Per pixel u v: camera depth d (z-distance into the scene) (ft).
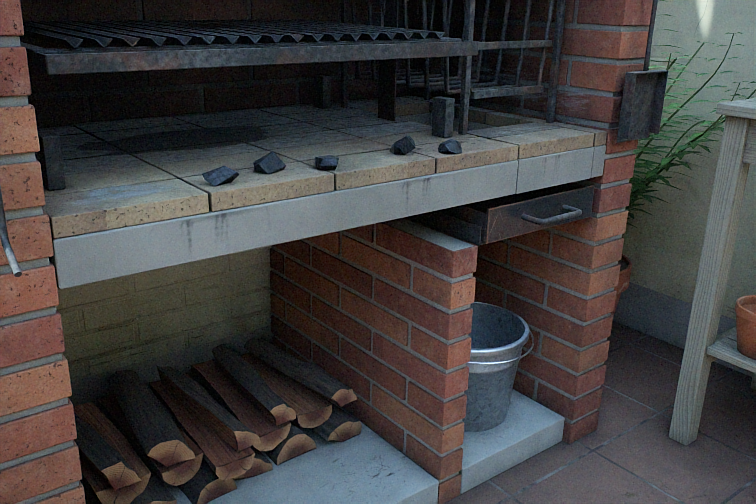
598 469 5.771
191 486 4.976
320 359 6.291
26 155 2.904
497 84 5.970
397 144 4.287
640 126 5.294
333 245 5.776
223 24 4.702
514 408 6.164
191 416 5.418
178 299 6.247
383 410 5.645
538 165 4.837
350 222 3.989
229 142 4.526
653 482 5.631
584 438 6.171
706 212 7.294
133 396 5.316
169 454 4.811
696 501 5.428
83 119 5.083
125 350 6.075
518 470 5.738
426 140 4.765
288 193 3.698
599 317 5.859
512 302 6.299
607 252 5.634
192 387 5.521
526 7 5.427
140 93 5.278
